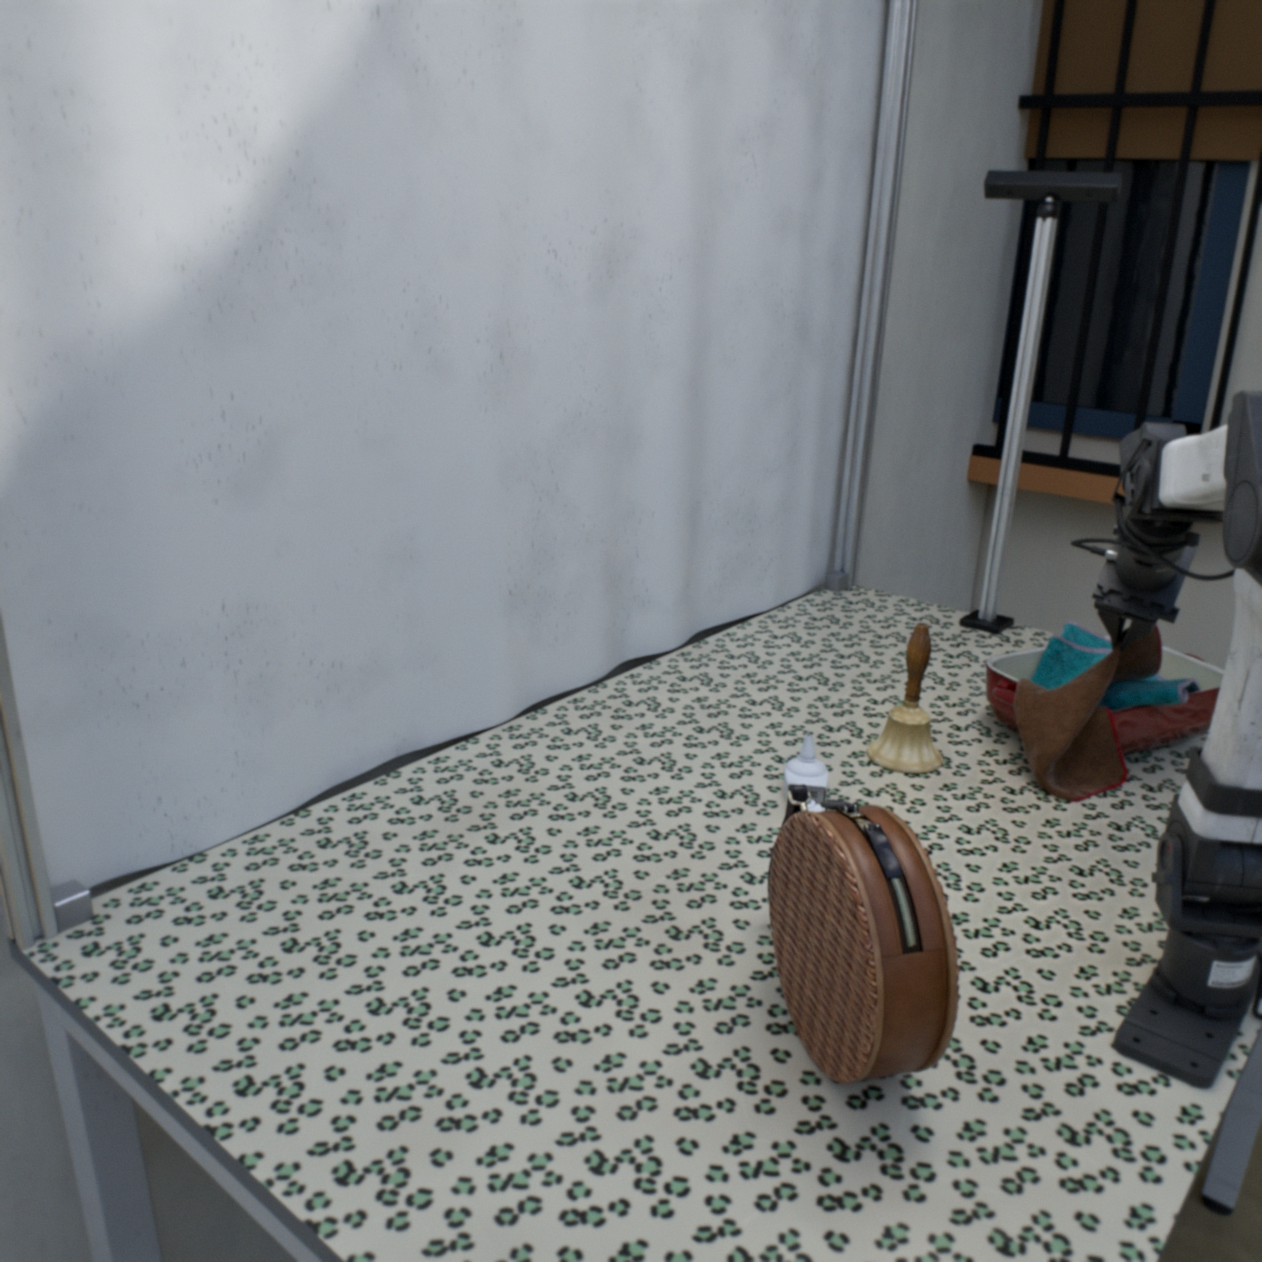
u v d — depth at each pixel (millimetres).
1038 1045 791
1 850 819
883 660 1499
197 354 886
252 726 1009
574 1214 642
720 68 1316
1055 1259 619
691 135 1290
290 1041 769
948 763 1211
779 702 1352
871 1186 667
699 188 1329
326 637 1066
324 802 1085
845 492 1758
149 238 831
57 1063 899
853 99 1544
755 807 1103
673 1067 759
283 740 1042
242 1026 782
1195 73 1851
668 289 1328
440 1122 705
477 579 1189
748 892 961
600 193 1200
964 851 1039
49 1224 1018
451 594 1170
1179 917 800
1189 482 884
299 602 1028
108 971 832
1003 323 2233
